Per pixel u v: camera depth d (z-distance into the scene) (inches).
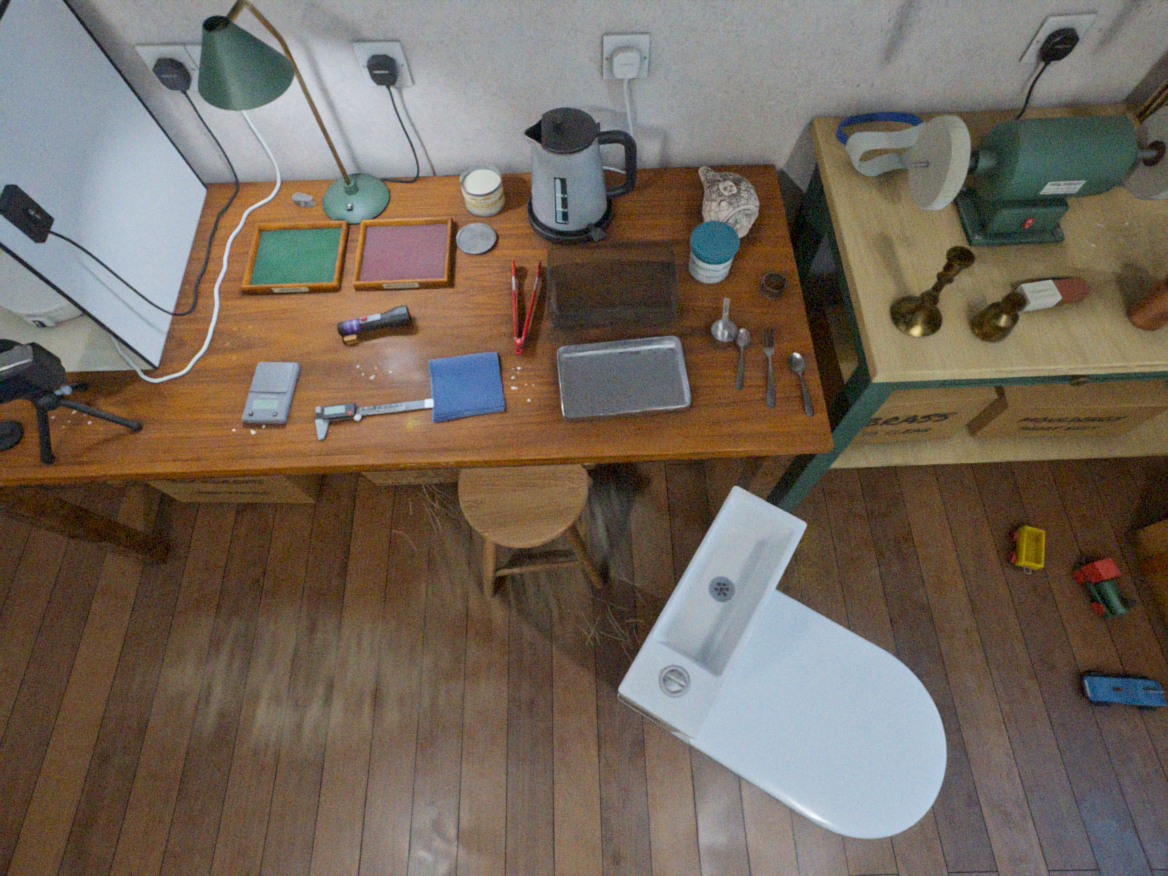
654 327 50.33
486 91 50.43
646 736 65.54
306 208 55.57
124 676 68.19
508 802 63.16
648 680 37.69
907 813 47.52
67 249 41.20
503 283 52.15
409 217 55.08
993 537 73.92
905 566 72.59
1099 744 65.14
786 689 51.03
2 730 66.22
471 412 47.10
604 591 71.63
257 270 52.50
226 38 35.40
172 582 72.24
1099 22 47.78
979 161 43.01
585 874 60.69
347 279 52.41
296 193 55.32
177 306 51.39
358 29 45.69
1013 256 47.12
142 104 48.79
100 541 64.25
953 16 46.68
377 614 70.69
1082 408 64.36
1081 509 75.26
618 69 47.87
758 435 46.48
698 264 50.48
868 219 48.64
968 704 66.64
